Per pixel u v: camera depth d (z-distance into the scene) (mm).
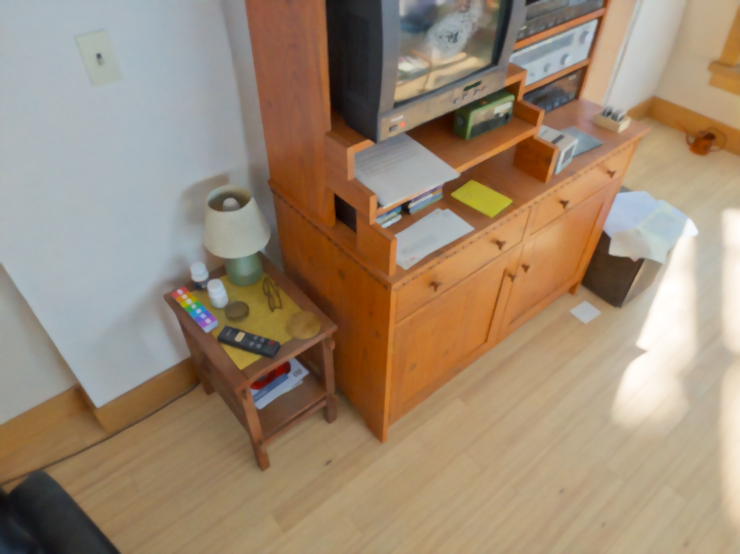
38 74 1159
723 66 3002
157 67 1314
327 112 1201
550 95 1791
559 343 2197
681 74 3221
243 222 1487
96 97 1262
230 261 1631
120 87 1284
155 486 1775
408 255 1353
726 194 2909
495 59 1298
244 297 1647
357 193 1237
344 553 1634
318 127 1238
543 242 1796
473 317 1788
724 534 1679
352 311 1563
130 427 1923
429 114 1239
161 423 1935
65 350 1606
